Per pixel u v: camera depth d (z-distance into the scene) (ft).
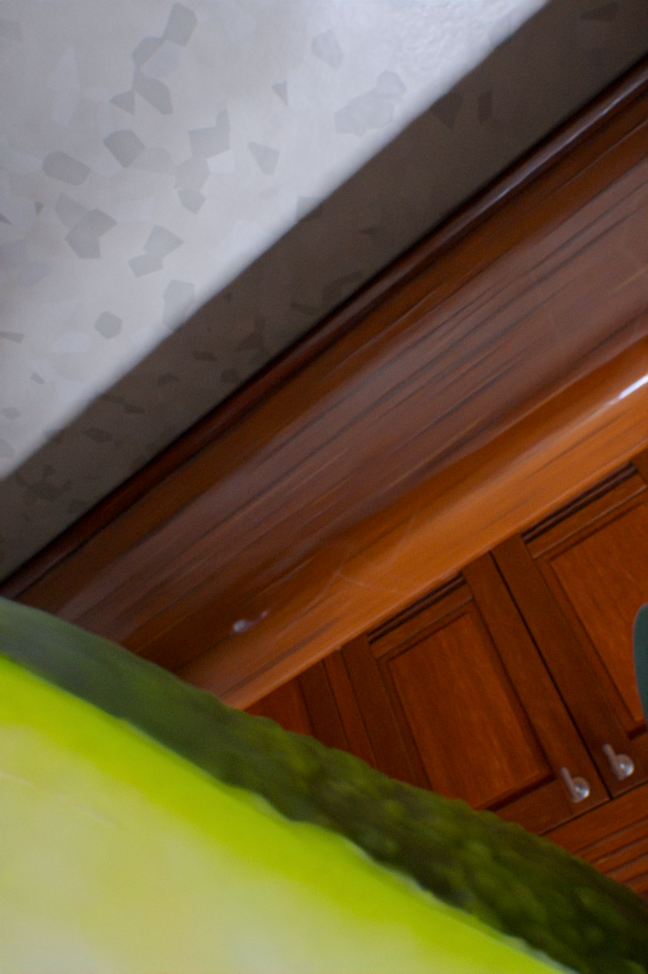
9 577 0.439
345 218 0.330
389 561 0.308
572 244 0.293
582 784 3.674
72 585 0.389
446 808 0.170
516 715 4.008
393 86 0.297
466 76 0.301
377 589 0.318
